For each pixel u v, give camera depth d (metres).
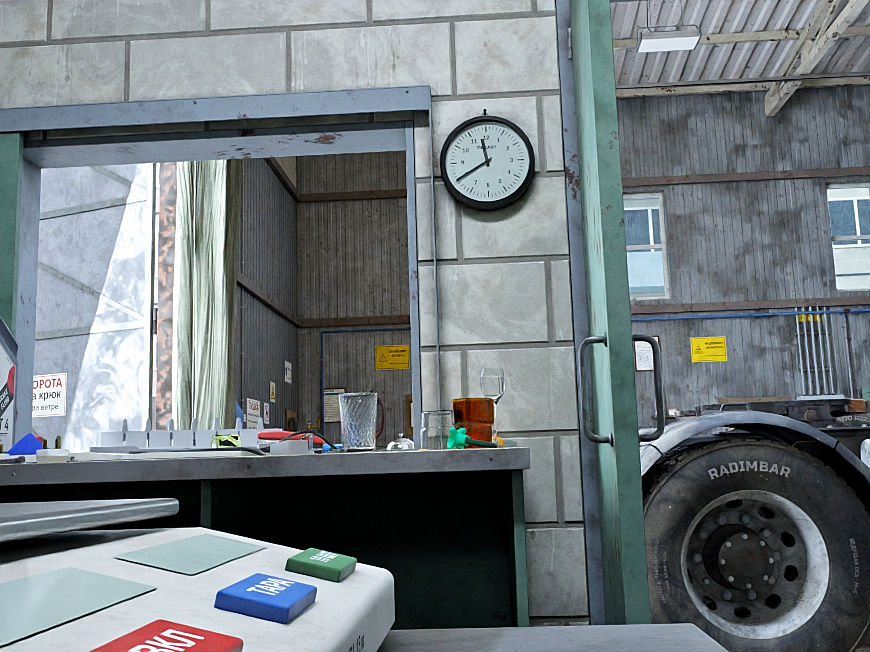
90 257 7.365
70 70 2.169
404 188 11.396
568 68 2.096
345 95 2.077
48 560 0.271
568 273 2.020
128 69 2.164
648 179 11.158
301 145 2.184
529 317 2.011
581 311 2.007
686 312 10.946
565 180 2.063
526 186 2.027
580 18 1.688
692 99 11.345
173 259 7.026
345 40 2.138
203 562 0.320
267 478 1.784
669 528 3.574
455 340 2.013
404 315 11.076
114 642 0.181
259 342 9.285
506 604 1.910
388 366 11.049
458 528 1.940
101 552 0.301
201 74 2.147
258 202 9.494
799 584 3.721
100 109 2.108
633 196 11.300
